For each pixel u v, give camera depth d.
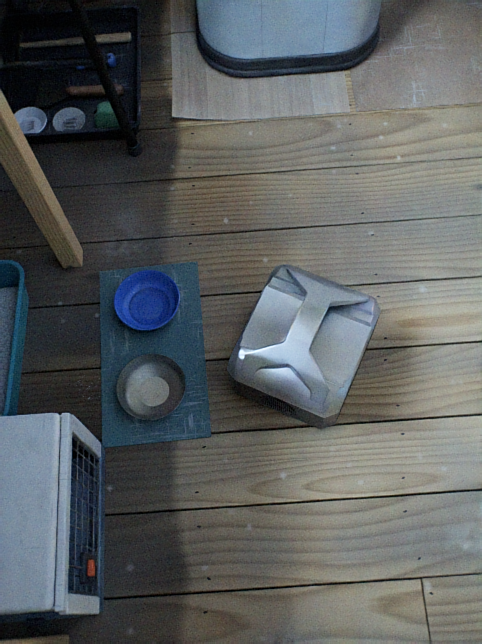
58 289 1.543
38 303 1.531
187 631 1.258
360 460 1.369
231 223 1.594
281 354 1.232
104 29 1.839
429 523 1.317
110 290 1.534
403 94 1.719
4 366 1.439
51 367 1.470
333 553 1.302
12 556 1.036
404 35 1.795
